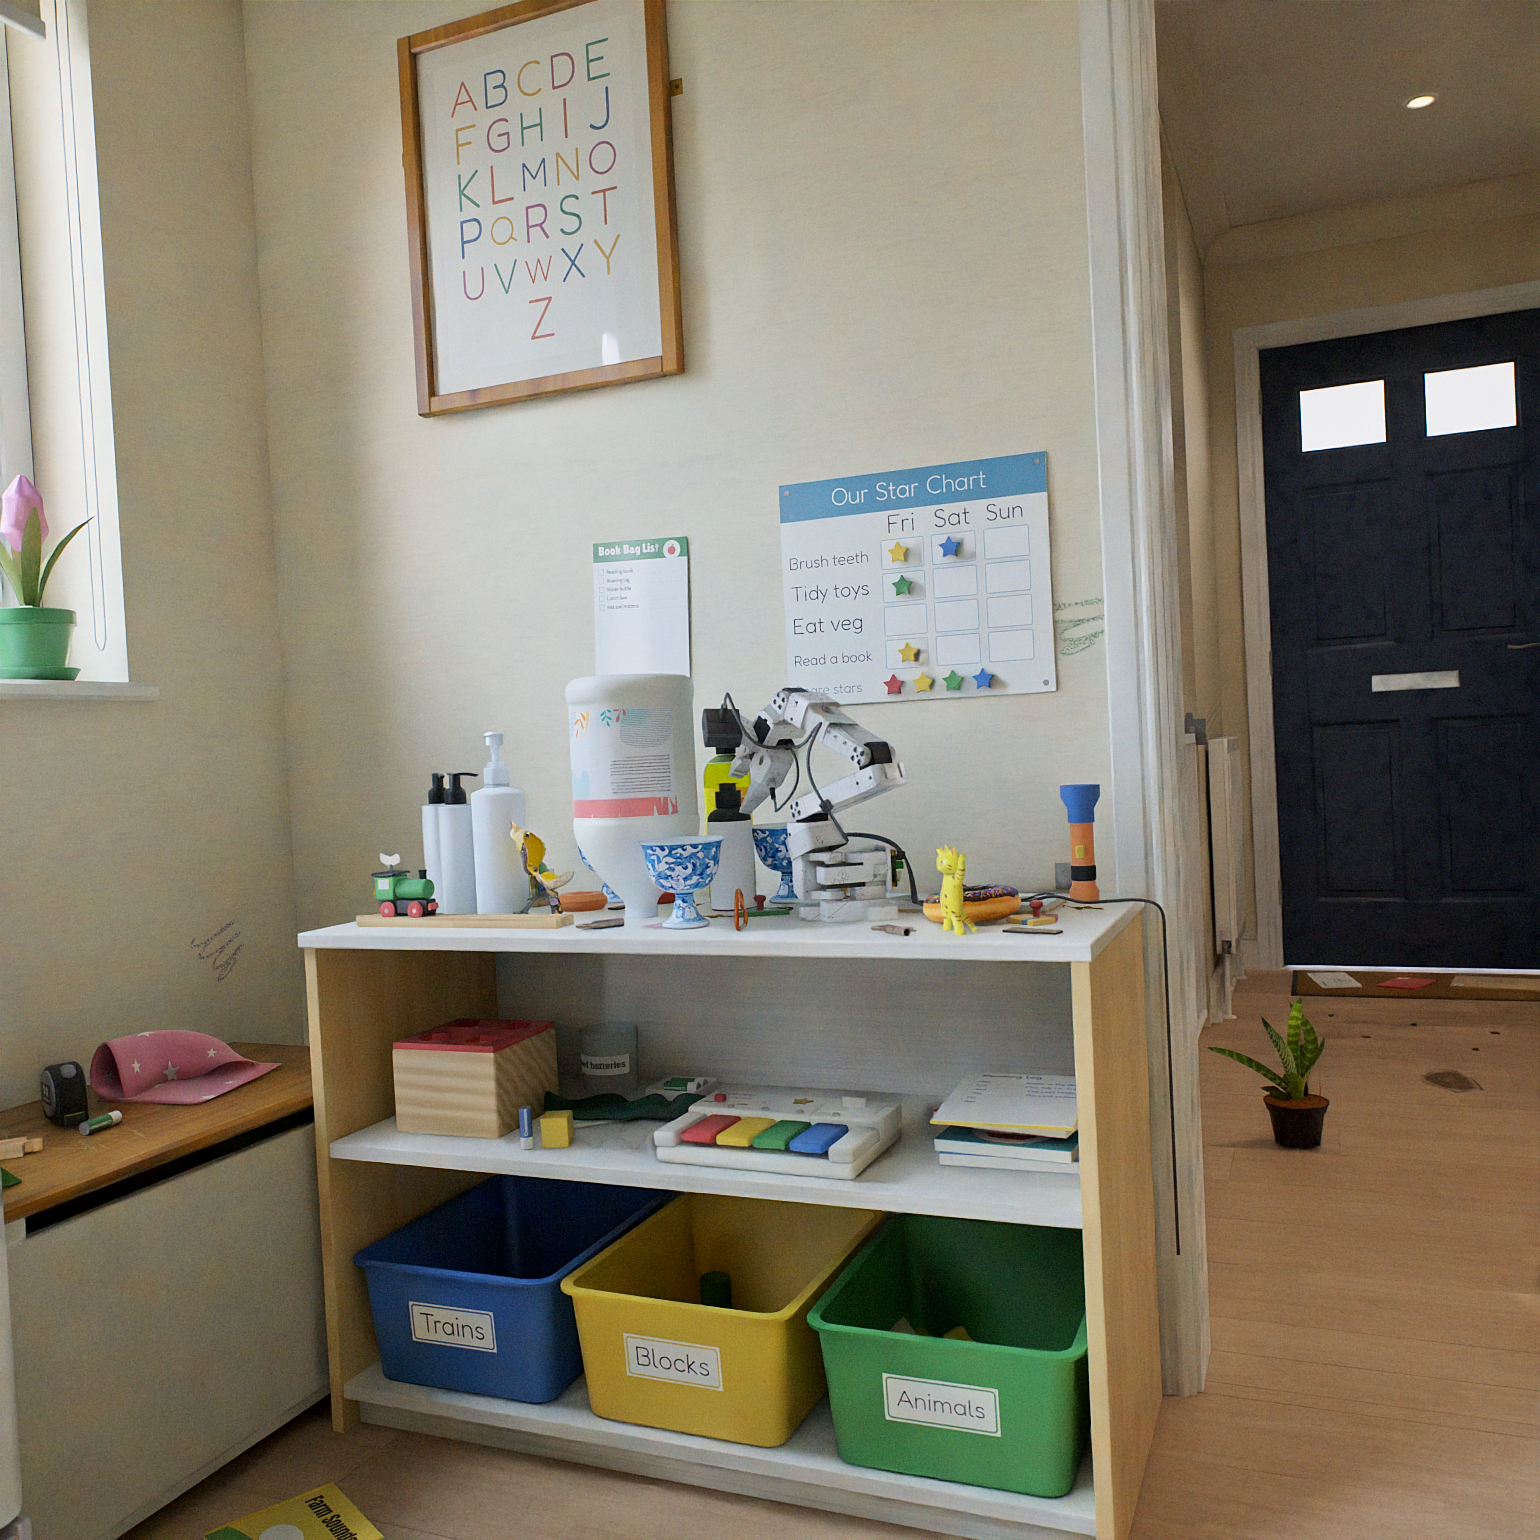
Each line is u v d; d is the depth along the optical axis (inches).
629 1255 64.95
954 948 51.29
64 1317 52.60
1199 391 158.55
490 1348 61.96
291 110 82.25
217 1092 65.37
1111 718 63.85
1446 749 163.18
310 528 83.08
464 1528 56.03
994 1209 51.53
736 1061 71.71
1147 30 63.59
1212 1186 92.58
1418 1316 71.16
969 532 66.69
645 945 56.56
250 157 83.57
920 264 67.25
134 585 74.22
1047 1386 51.27
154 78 76.81
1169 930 63.47
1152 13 66.04
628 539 74.40
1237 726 172.27
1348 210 162.23
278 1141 63.51
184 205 78.52
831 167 68.86
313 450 82.73
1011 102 65.14
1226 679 172.54
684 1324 57.44
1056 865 65.79
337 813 83.22
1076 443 64.63
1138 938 62.05
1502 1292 73.55
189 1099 64.28
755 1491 57.23
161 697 75.65
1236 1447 59.26
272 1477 60.82
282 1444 63.73
